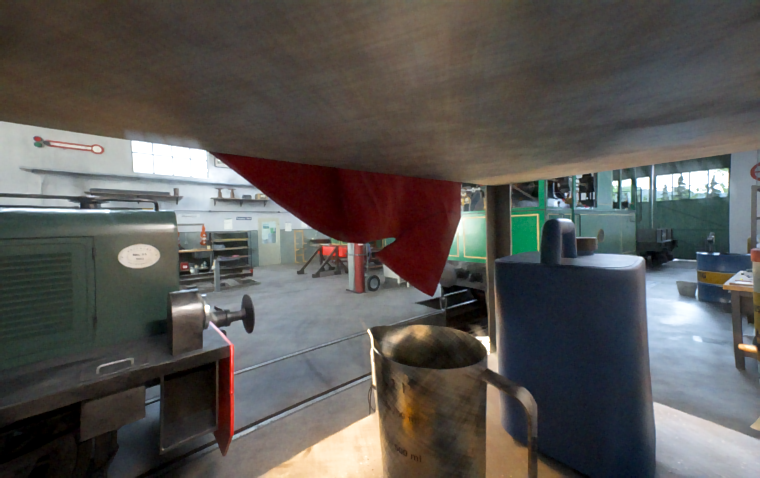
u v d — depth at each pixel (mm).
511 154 358
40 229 1734
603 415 328
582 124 261
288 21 121
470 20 124
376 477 337
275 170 370
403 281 7717
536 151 349
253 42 134
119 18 122
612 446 326
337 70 157
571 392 344
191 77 164
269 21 121
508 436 397
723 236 11325
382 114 218
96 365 1610
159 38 133
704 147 375
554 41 141
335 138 273
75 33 132
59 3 117
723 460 380
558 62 159
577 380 339
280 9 115
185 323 1708
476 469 269
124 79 168
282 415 2568
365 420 429
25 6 119
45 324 1743
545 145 324
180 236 11102
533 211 4131
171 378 1886
